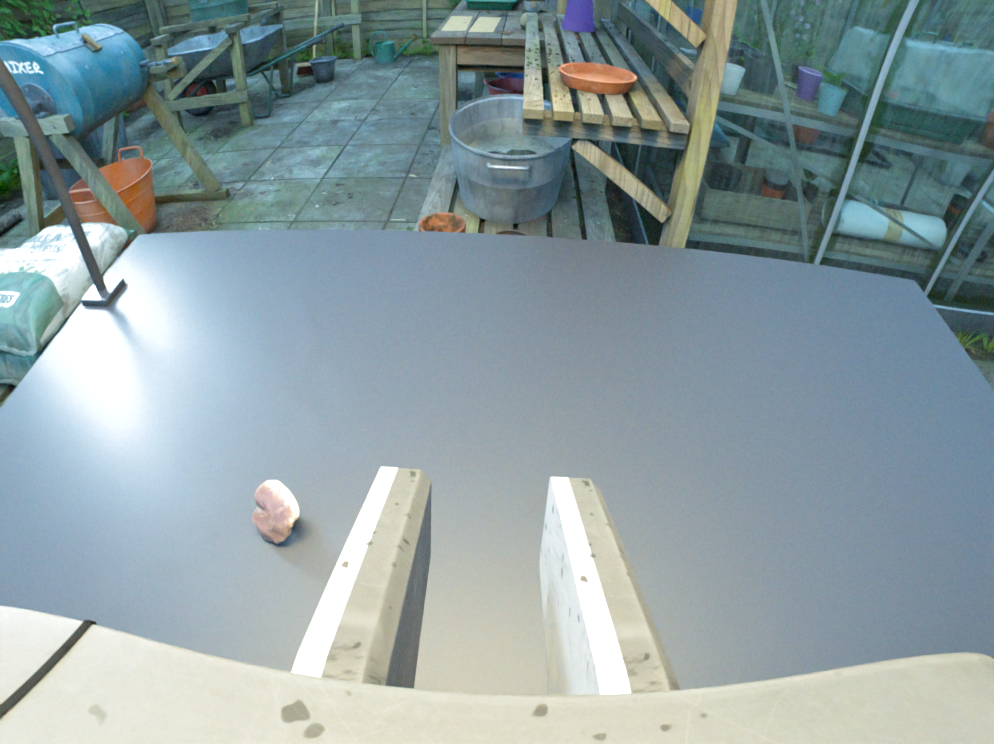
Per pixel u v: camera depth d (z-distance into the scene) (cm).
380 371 64.5
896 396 63.9
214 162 300.5
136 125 372.4
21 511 46.9
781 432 59.4
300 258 81.0
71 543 45.1
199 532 48.1
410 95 380.5
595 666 5.1
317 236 85.5
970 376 67.2
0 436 53.8
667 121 82.0
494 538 49.8
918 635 40.9
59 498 48.6
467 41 173.7
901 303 79.5
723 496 53.3
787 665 40.3
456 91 190.5
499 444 57.6
